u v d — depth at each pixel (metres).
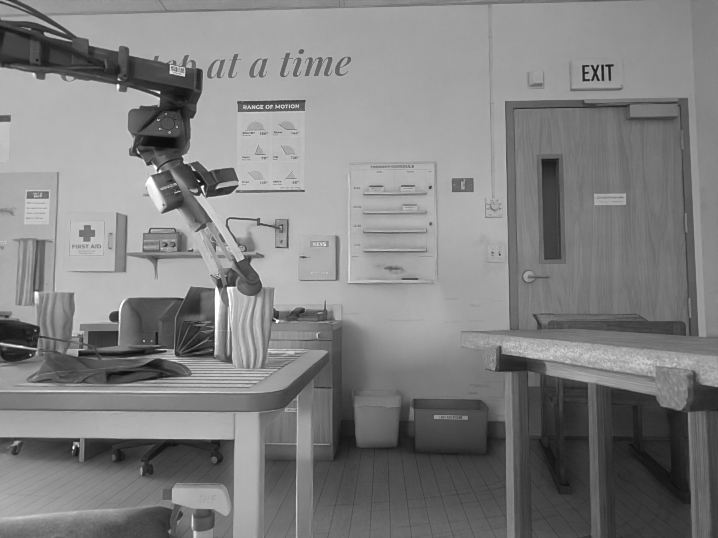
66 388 0.608
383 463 2.649
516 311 3.193
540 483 2.351
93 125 3.407
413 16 3.363
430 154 3.296
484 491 2.251
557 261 3.205
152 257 3.245
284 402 0.608
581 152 3.248
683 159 3.212
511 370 1.511
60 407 0.590
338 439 3.012
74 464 2.638
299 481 1.047
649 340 1.264
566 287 3.195
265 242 3.303
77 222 3.227
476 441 2.801
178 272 3.315
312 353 1.041
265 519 1.960
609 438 1.619
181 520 1.952
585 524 1.913
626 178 3.225
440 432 2.821
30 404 0.592
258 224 3.064
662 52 3.276
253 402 0.582
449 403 3.121
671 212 3.198
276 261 3.292
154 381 0.657
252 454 0.610
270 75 3.378
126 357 0.965
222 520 1.951
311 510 1.048
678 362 0.958
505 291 3.216
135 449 2.910
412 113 3.319
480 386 3.183
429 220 3.251
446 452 2.814
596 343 1.169
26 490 2.269
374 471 2.523
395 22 3.366
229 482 2.368
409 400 3.196
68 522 1.649
